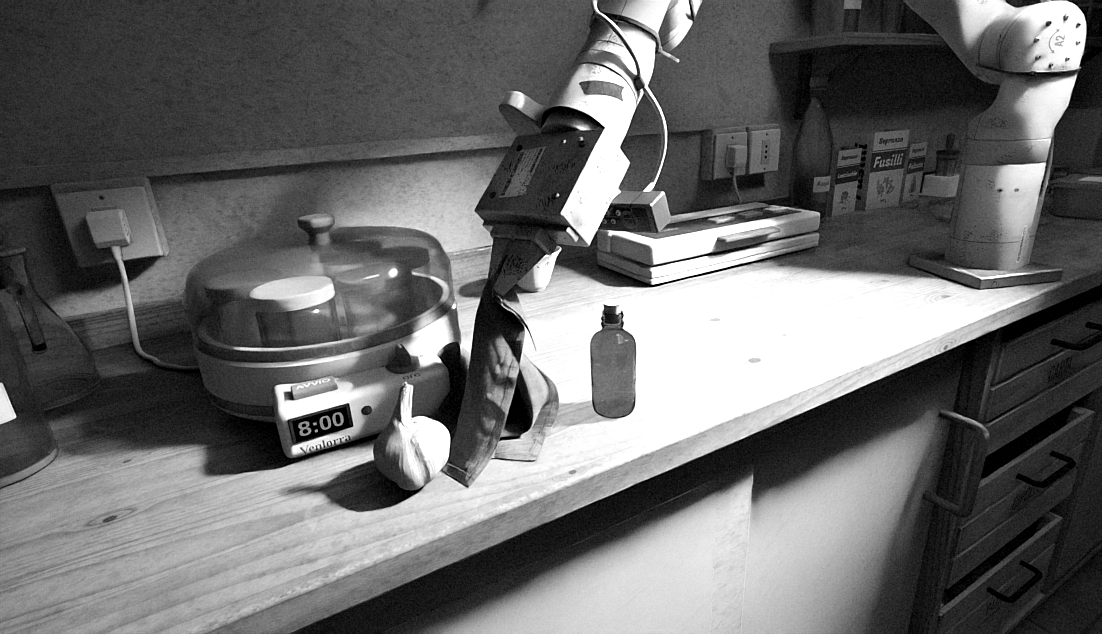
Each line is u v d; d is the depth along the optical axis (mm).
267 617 323
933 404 785
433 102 838
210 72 697
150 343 712
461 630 438
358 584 346
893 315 682
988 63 730
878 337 623
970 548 933
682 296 785
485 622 448
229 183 738
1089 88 1856
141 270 716
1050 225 1068
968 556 937
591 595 502
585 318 722
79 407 557
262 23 710
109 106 659
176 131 696
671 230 881
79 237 644
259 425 508
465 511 385
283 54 730
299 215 789
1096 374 1014
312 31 739
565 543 470
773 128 1149
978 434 761
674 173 1097
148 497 417
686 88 1057
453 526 373
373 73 788
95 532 383
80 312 696
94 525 390
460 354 522
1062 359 911
